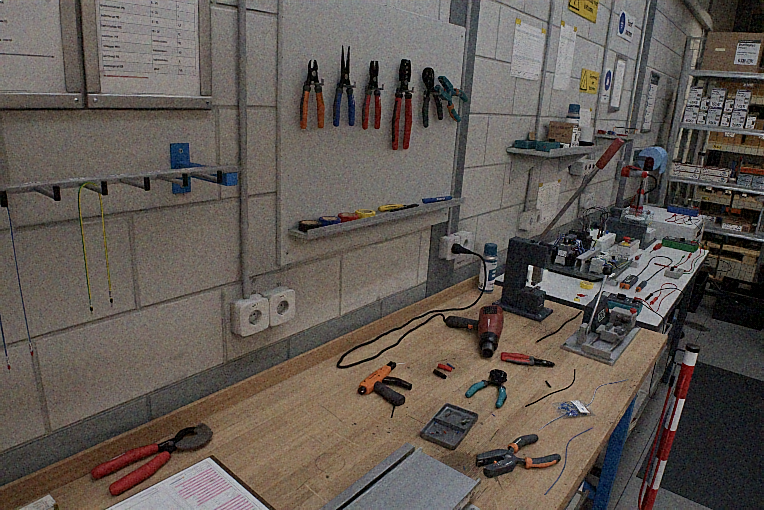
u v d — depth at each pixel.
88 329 0.952
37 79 0.786
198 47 0.989
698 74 4.039
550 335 1.734
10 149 0.784
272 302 1.249
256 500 0.948
